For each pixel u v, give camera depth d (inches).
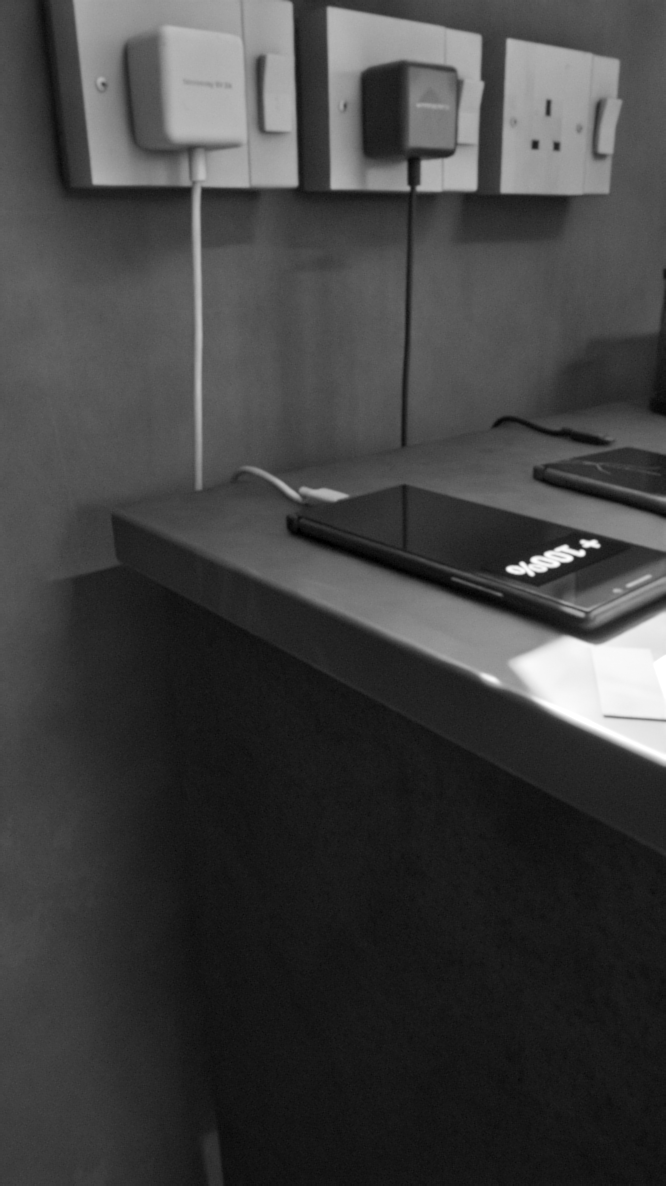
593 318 28.44
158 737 22.01
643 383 31.21
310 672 14.71
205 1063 26.36
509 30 22.98
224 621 16.54
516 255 25.42
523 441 22.22
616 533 15.34
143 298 18.63
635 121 27.10
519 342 26.50
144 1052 24.65
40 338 17.50
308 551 14.76
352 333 22.42
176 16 16.13
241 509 17.11
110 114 15.87
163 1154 26.27
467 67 20.73
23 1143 22.77
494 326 25.64
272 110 17.63
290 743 15.79
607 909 10.89
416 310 23.57
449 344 24.68
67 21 15.30
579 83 23.23
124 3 15.50
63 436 18.34
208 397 20.28
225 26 16.77
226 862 19.14
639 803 9.10
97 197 17.45
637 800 9.11
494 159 22.40
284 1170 21.00
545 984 12.12
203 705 18.09
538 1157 13.21
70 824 21.07
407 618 12.11
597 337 28.83
